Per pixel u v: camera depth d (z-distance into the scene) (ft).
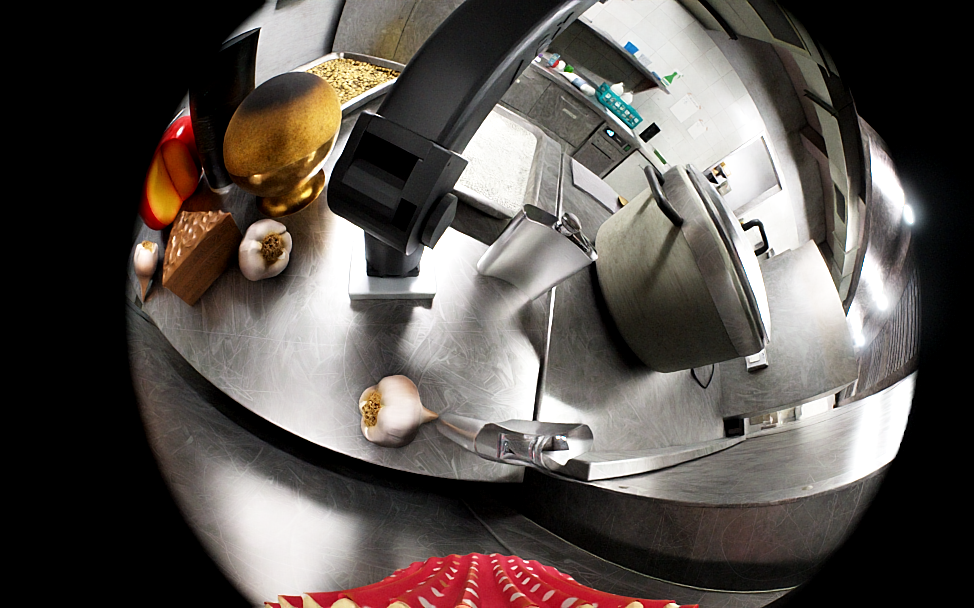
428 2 1.873
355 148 0.287
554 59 3.529
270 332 0.463
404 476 0.813
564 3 0.186
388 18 2.014
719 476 0.517
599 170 5.730
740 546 0.174
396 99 0.269
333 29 1.855
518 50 0.250
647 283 1.086
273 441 0.469
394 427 0.461
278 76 0.198
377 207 0.347
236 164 0.238
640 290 1.125
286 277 0.532
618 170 5.589
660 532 0.346
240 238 0.384
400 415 0.478
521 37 0.231
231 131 0.167
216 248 0.296
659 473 0.750
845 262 3.157
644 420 1.331
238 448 0.262
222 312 0.354
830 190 3.254
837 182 1.895
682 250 0.907
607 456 0.827
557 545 0.446
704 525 0.274
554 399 1.040
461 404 0.733
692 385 1.873
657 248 1.017
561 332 1.192
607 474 0.658
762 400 1.870
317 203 0.646
